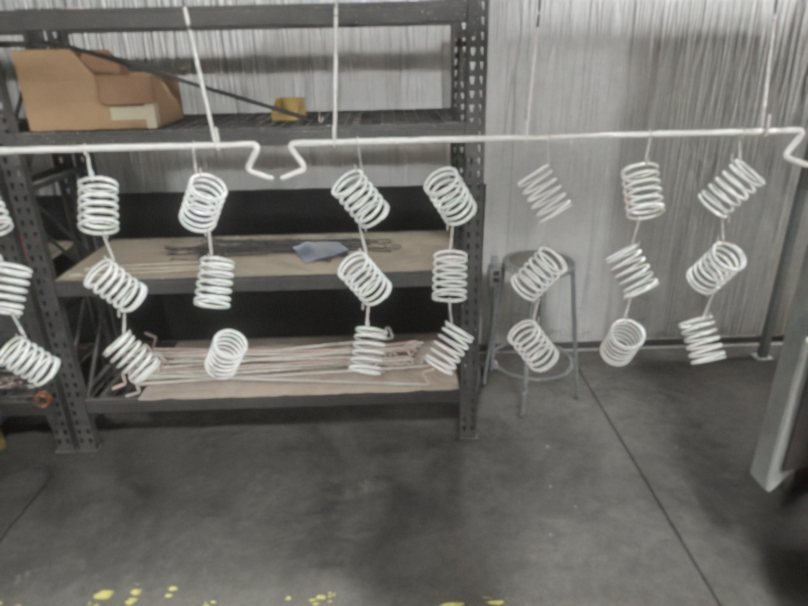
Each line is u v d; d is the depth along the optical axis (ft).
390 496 8.411
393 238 9.911
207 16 7.167
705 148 10.818
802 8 9.973
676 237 11.463
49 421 9.269
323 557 7.433
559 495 8.358
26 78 7.650
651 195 4.288
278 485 8.672
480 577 7.105
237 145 4.221
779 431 6.059
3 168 7.788
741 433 9.575
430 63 10.158
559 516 7.989
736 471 8.740
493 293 10.946
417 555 7.431
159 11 7.135
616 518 7.933
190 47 9.960
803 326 5.658
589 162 10.861
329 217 10.246
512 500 8.286
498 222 11.261
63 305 8.652
